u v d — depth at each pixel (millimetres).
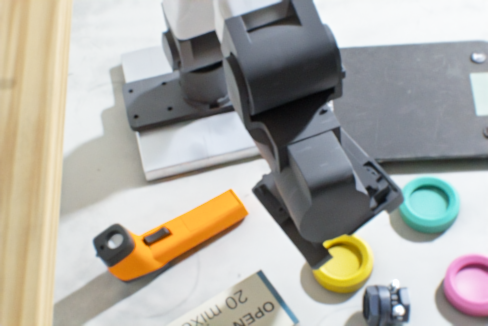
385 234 1018
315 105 716
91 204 1077
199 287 1002
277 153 700
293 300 983
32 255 378
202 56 1009
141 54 1179
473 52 1127
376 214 807
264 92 678
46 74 434
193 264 1019
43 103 424
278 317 928
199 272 1012
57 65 437
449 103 1090
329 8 1220
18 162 406
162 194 1076
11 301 366
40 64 438
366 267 975
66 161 1116
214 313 938
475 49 1133
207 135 1096
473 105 1085
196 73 1062
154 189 1081
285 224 841
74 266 1031
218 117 1110
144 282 1012
